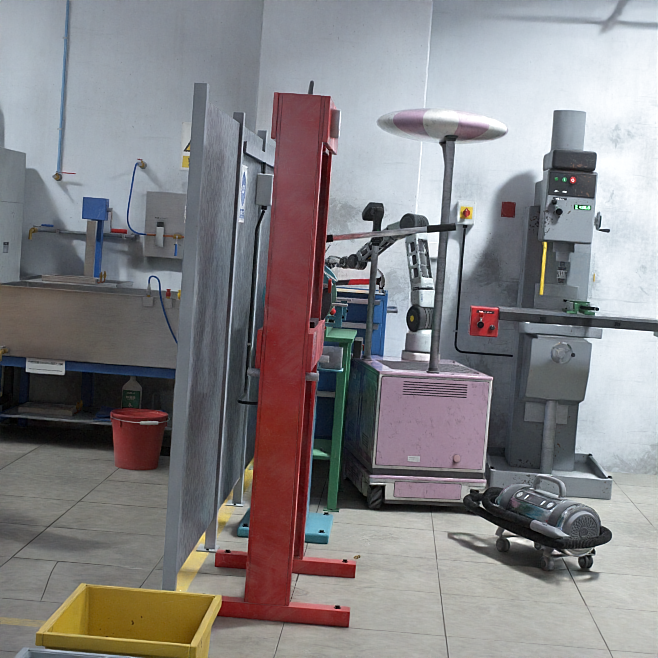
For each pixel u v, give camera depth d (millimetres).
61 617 2640
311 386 4808
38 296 6888
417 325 6523
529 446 7124
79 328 6889
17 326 6904
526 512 5236
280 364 4153
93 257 7364
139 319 6870
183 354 4043
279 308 4142
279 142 4110
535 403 7086
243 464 5882
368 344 6382
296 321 4142
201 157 4000
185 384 4049
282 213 4121
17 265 7494
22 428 7515
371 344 6867
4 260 7238
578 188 6734
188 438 4243
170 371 6896
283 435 4168
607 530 5108
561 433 7114
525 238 7172
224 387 5004
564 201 6745
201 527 4723
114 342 6885
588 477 6976
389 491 5982
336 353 5384
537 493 5284
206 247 4319
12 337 6909
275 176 4117
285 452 4172
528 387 6767
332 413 6902
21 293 6891
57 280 7064
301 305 4138
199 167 4002
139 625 2846
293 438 4167
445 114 5878
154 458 6577
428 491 6006
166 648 2496
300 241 4124
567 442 7114
